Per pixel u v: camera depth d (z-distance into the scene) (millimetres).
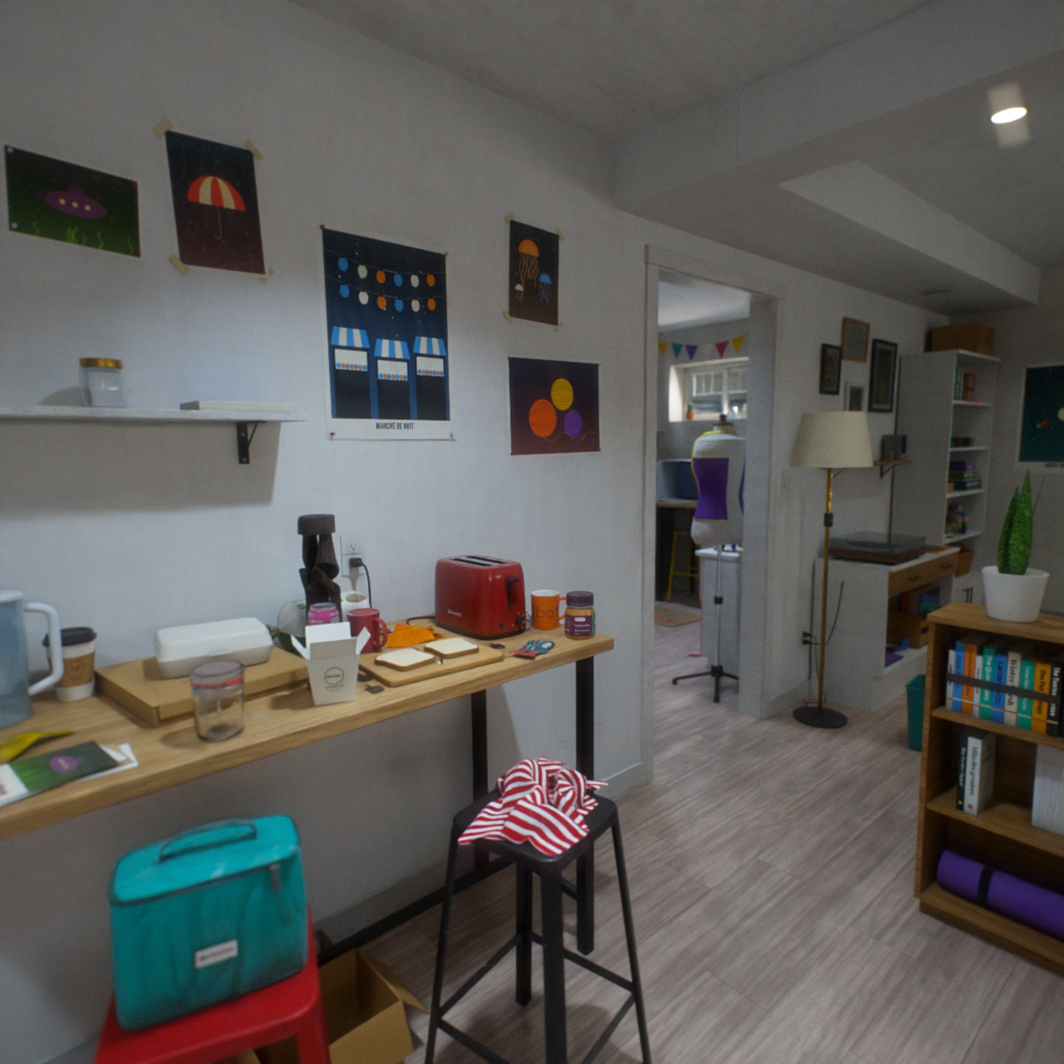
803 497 3670
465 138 2065
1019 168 2794
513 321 2247
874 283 3770
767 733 3392
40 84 1394
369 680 1506
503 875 2296
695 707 3731
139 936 916
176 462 1613
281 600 1808
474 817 1437
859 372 3983
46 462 1449
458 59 1944
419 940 2003
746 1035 1679
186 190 1579
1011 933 1916
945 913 2070
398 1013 1562
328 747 1936
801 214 2613
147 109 1518
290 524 1807
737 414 6408
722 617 4219
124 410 1395
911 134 1956
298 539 1825
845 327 3774
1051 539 4527
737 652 4164
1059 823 1881
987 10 1650
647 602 2828
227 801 1762
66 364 1458
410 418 2017
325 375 1834
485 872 2053
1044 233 3678
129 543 1563
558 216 2338
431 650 1650
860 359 3935
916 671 4035
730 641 4193
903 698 3844
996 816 1973
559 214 2340
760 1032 1688
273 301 1729
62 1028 1566
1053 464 4481
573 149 2357
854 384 3900
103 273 1488
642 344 2687
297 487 1810
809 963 1906
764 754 3165
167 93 1540
